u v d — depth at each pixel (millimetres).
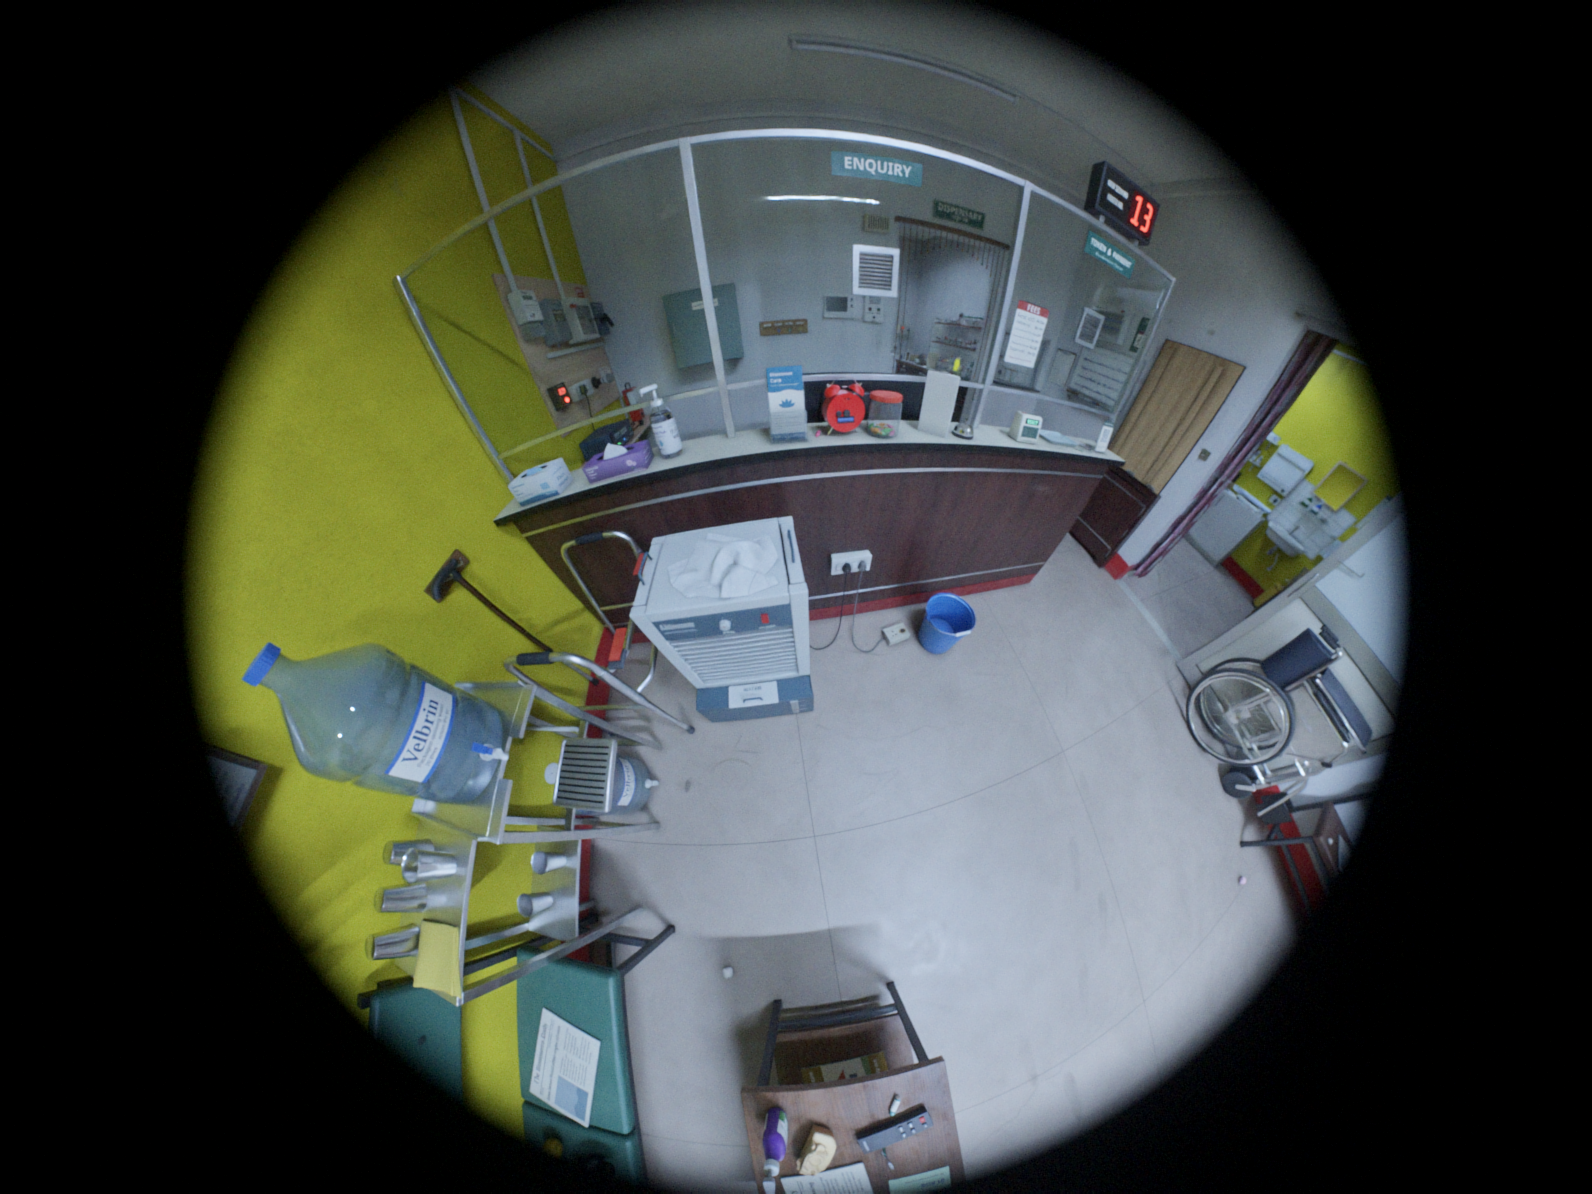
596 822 804
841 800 972
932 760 1038
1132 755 830
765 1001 467
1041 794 851
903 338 3591
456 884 217
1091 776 836
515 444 781
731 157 644
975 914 607
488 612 665
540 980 254
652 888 734
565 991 254
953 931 582
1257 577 1147
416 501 413
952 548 1250
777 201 877
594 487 708
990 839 785
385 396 269
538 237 571
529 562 880
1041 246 943
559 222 642
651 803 964
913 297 3062
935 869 752
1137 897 429
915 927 618
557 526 841
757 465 829
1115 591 1510
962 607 1292
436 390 412
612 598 1188
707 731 1183
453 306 368
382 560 325
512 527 794
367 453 260
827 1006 450
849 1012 389
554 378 935
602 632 1345
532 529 824
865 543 1155
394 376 276
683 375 1660
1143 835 583
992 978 426
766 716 1144
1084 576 1629
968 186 736
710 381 1733
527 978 246
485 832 303
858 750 1101
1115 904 452
